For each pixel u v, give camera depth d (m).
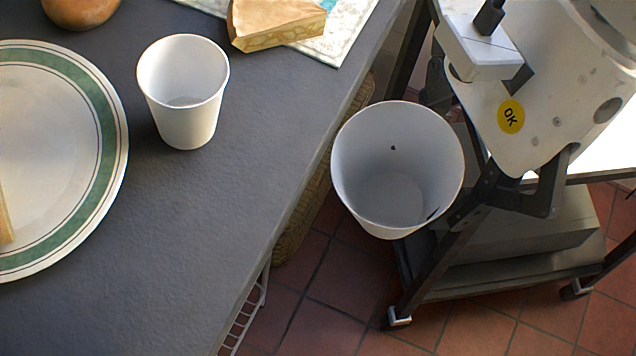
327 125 0.696
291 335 1.459
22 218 0.604
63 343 0.562
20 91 0.667
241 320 1.462
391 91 1.301
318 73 0.725
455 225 0.453
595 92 0.366
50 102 0.665
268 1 0.717
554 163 0.399
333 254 1.559
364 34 0.758
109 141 0.641
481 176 0.431
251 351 1.432
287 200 0.652
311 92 0.713
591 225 1.298
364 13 0.767
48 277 0.588
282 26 0.706
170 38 0.616
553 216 0.405
